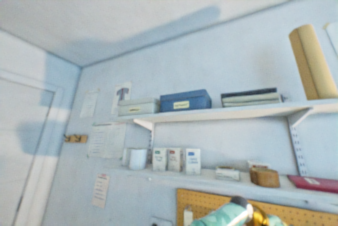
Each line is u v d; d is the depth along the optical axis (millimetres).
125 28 990
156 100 766
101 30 1009
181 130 835
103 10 851
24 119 1073
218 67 854
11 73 1020
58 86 1310
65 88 1365
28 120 1094
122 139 1002
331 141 555
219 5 817
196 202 674
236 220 273
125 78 1185
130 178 885
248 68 776
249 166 572
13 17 903
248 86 748
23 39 1104
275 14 802
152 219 747
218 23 944
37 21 934
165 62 1048
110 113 1136
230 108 539
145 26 972
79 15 887
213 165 708
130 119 775
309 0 746
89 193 987
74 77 1456
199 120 807
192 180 520
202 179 522
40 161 1123
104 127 1114
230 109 538
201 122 798
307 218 509
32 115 1119
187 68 948
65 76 1376
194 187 715
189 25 962
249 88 743
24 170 1045
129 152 787
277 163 605
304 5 749
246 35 839
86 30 1010
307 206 531
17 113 1041
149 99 741
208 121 783
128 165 767
